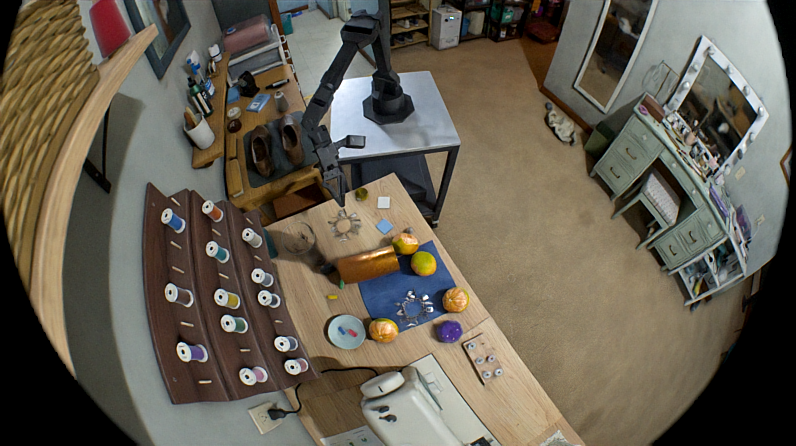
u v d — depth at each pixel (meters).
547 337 0.958
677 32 0.801
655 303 0.839
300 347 0.370
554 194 1.597
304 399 0.384
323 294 0.607
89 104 0.091
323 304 0.587
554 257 1.292
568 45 1.842
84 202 0.151
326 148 0.596
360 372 0.457
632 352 0.667
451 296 0.551
